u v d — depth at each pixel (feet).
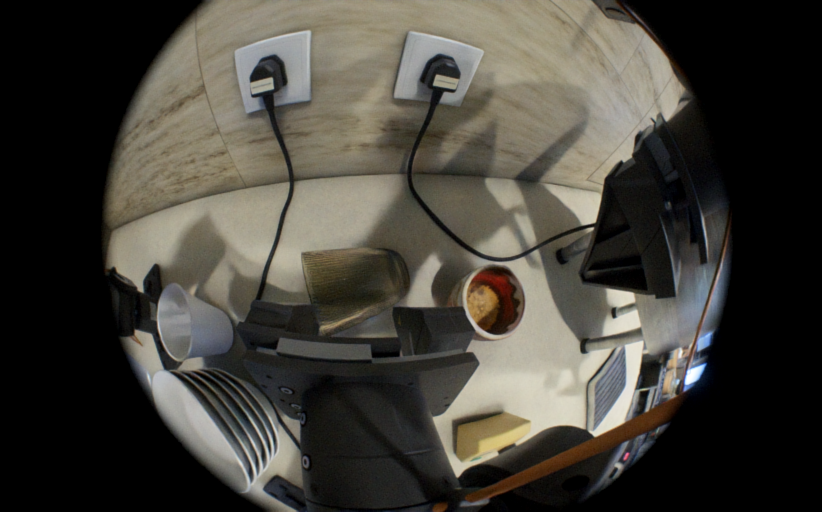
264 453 0.174
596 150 1.094
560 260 1.046
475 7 0.328
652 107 0.516
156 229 0.464
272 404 0.414
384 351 0.257
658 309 0.298
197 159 0.502
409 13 0.351
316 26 0.316
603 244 0.292
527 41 0.436
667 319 0.244
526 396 0.647
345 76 0.529
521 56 0.508
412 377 0.216
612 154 1.145
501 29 0.404
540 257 1.042
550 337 0.820
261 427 0.236
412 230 0.925
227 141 0.538
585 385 0.692
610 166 1.328
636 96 0.508
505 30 0.406
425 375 0.221
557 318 0.881
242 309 0.567
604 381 0.698
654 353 0.292
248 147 0.625
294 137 0.691
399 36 0.430
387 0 0.293
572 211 1.376
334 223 0.850
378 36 0.416
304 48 0.358
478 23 0.391
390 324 0.716
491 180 1.230
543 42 0.423
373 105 0.676
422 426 0.166
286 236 0.765
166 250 0.473
